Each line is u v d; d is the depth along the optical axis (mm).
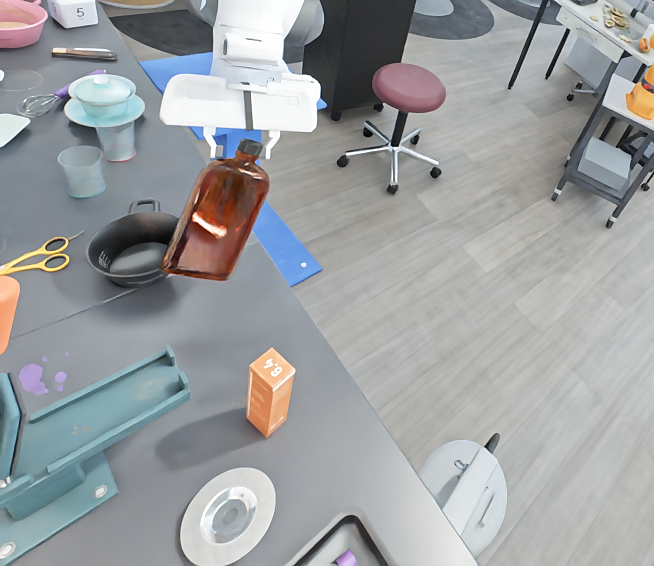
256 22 694
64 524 541
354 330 1744
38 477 494
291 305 829
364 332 1752
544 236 2472
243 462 645
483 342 1893
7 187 808
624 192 2658
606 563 1475
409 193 2360
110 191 868
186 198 912
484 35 4062
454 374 1753
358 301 1835
